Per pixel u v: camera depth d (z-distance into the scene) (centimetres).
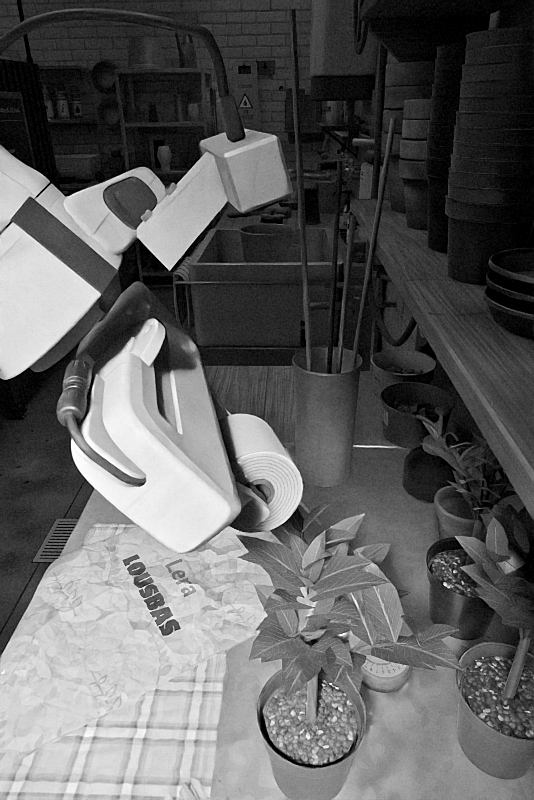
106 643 59.5
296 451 84.7
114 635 60.4
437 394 97.3
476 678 47.9
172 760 48.8
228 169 22.5
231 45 425.6
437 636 34.1
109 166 441.4
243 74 428.8
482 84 45.5
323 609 37.2
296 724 44.8
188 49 405.4
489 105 45.7
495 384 34.2
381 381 105.9
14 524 206.4
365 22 100.4
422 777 47.4
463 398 36.0
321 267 186.2
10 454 248.6
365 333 195.5
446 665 32.3
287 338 199.3
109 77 435.1
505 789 46.5
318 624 36.9
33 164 286.3
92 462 20.9
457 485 55.4
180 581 67.2
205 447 26.3
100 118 443.4
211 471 24.6
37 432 265.4
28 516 210.4
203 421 28.9
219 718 52.3
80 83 441.5
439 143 59.5
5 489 225.6
